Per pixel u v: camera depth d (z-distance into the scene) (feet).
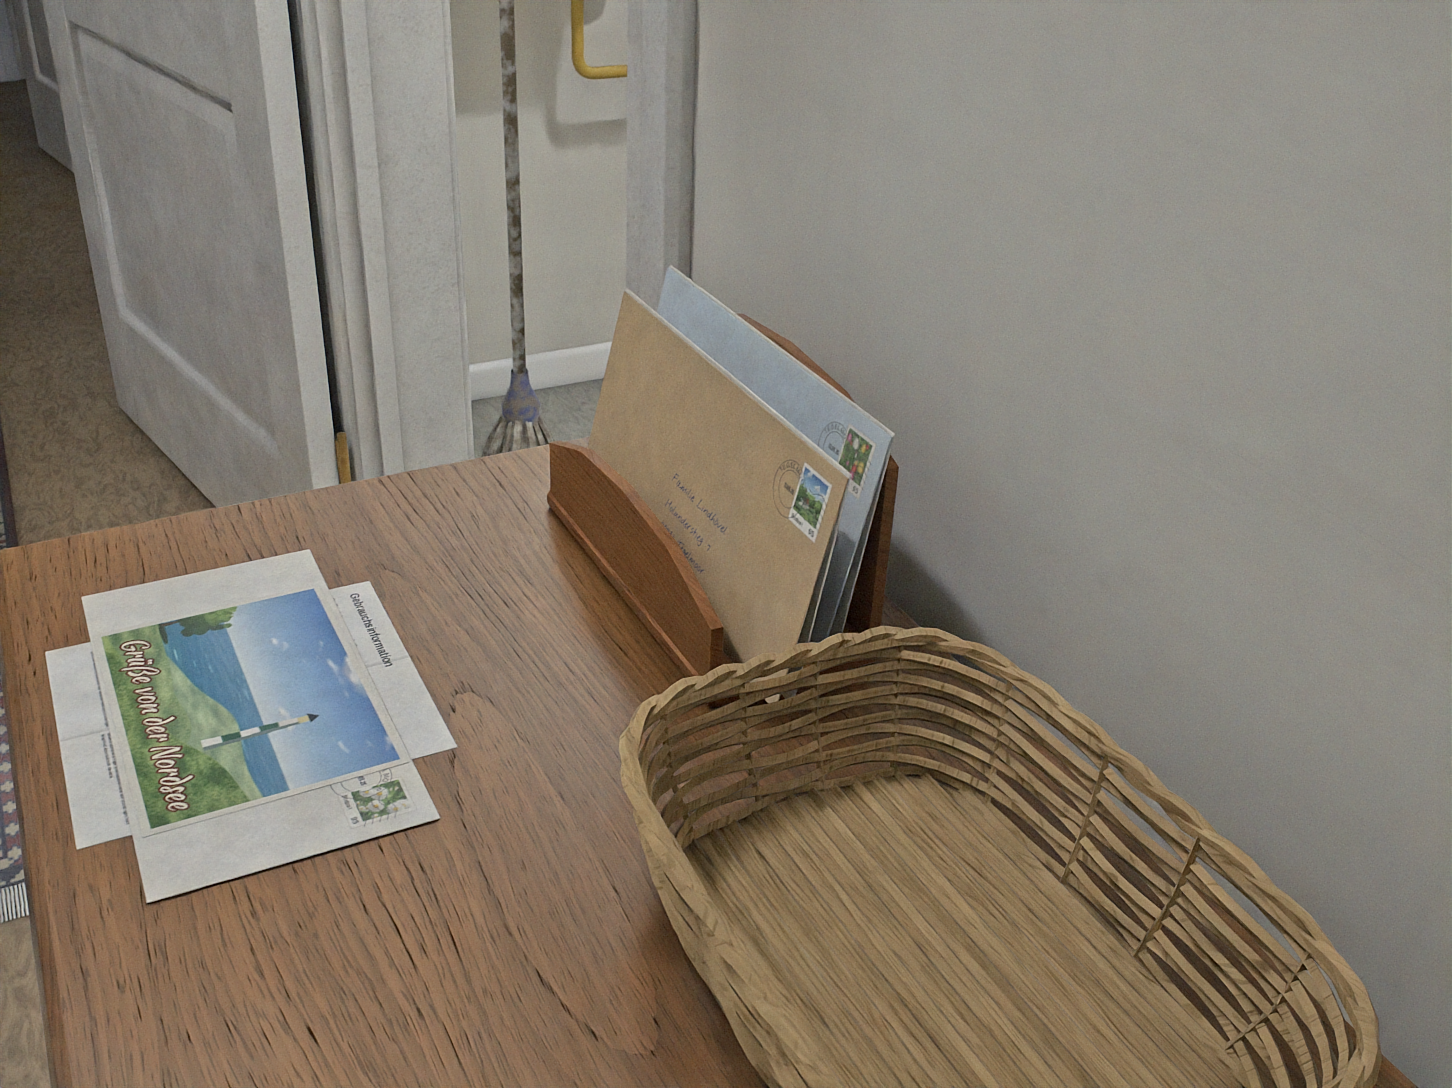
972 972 1.577
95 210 7.713
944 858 1.731
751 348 2.221
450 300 6.141
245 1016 1.501
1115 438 1.783
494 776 1.859
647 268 2.869
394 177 5.762
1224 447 1.617
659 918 1.652
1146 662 1.818
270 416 6.503
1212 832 1.512
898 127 2.066
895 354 2.202
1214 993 1.504
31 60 12.744
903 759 1.860
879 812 1.797
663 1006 1.539
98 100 7.129
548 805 1.814
